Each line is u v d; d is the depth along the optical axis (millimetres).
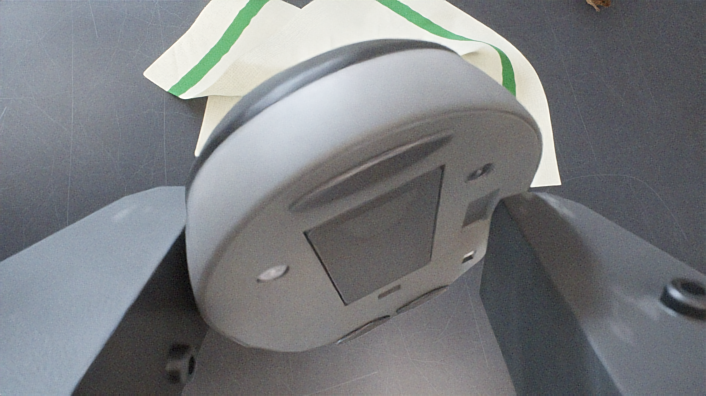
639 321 59
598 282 66
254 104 58
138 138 444
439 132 56
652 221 453
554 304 65
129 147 440
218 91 439
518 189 90
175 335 75
